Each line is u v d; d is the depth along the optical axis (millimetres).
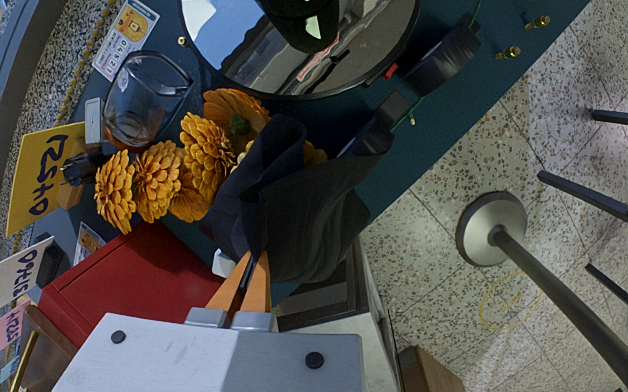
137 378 78
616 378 1125
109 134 281
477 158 811
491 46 273
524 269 650
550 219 848
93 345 88
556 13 245
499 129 775
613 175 766
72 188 344
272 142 252
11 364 488
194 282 352
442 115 306
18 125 351
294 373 84
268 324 112
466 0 259
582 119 725
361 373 83
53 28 296
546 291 548
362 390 77
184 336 96
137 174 292
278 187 194
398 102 305
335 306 515
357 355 89
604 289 921
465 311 994
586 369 1091
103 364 81
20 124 350
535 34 259
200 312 118
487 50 275
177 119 332
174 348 91
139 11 288
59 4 273
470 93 294
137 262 300
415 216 889
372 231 917
